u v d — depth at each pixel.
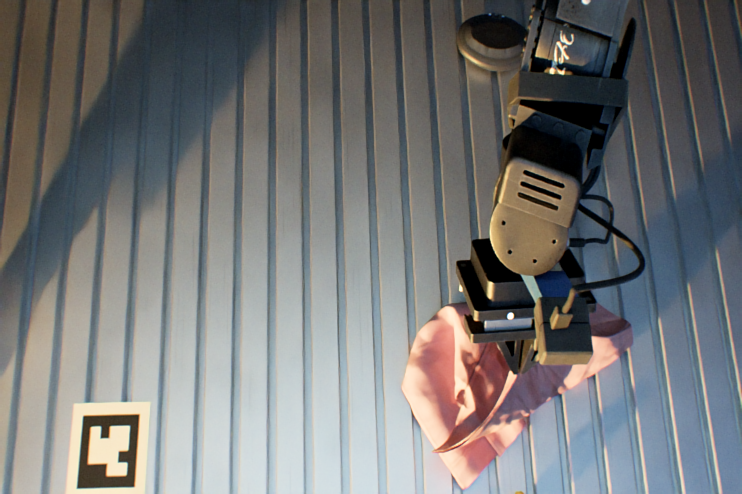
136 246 0.911
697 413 0.856
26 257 0.892
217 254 0.897
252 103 0.953
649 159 0.942
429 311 0.883
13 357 0.859
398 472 0.832
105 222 0.918
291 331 0.873
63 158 0.927
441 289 0.903
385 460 0.847
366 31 0.999
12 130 0.950
